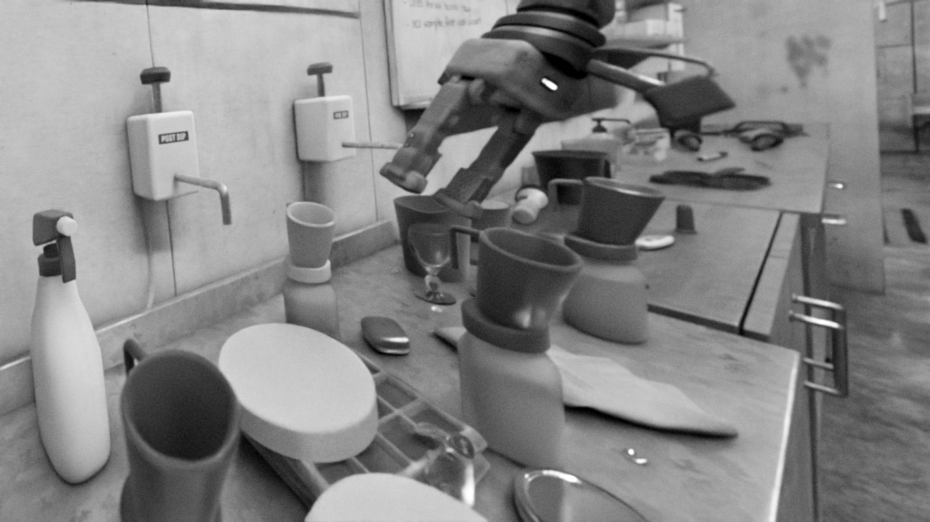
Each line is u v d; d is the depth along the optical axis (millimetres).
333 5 738
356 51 770
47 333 345
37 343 355
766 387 361
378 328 472
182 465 152
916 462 1011
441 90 283
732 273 558
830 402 1208
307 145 650
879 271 1700
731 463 296
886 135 3923
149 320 512
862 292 1729
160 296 540
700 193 910
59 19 479
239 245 612
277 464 312
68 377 328
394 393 352
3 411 422
